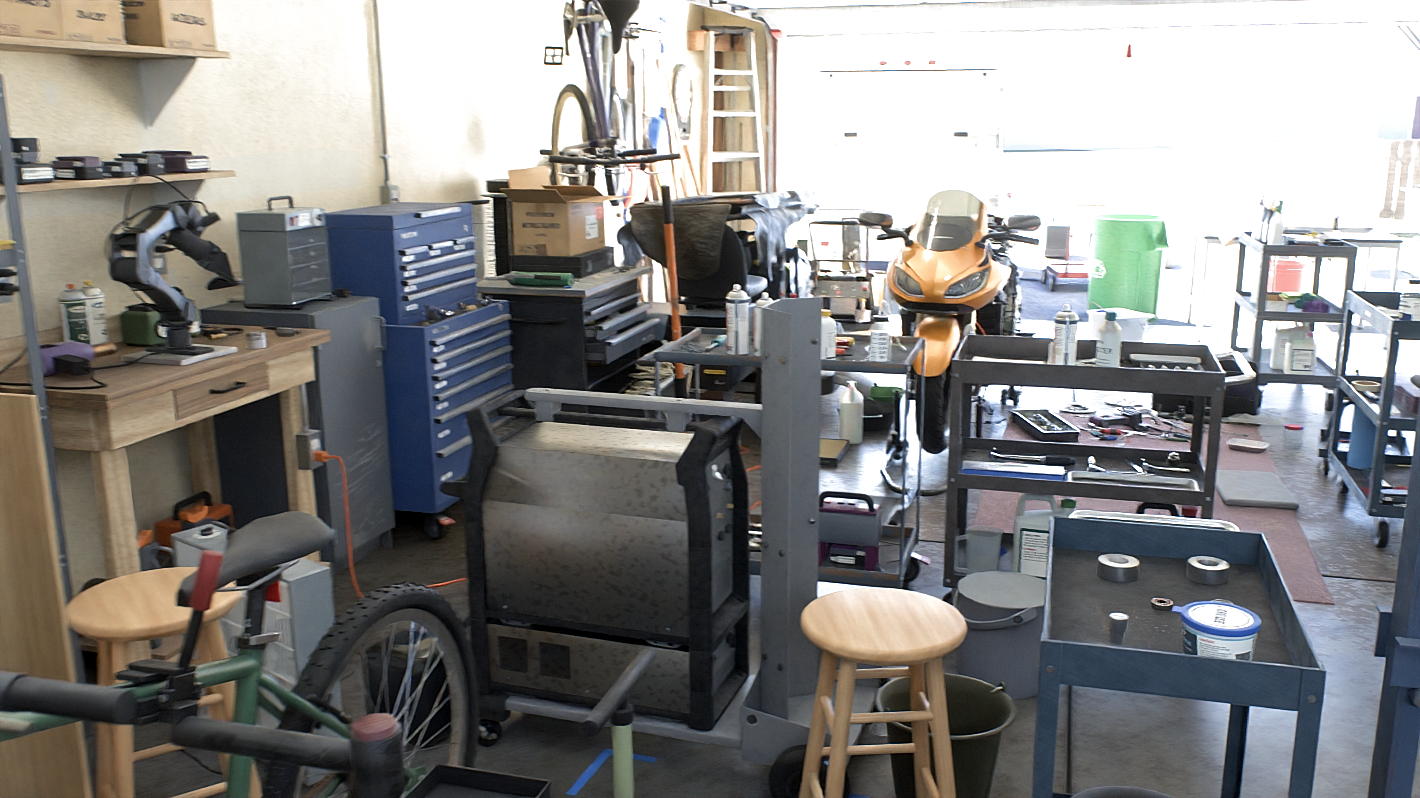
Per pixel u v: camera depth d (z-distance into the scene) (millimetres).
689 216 5782
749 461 5646
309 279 4255
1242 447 5746
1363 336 8675
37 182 3140
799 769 2725
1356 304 4830
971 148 10009
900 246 10283
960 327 5534
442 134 5584
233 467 4185
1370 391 4915
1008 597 3344
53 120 3456
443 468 4558
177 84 3750
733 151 9188
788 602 2791
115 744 2389
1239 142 8892
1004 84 9819
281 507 4167
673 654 2897
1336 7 7805
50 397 3065
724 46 9132
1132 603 2165
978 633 3340
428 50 5420
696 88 9249
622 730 2070
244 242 4001
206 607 1525
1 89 2794
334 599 4063
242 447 4156
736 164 9503
